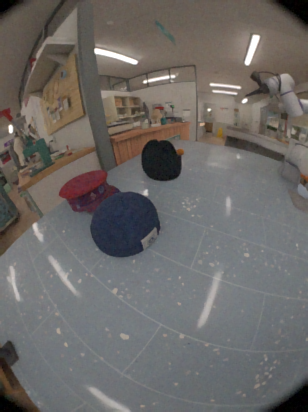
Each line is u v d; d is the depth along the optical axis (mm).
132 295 199
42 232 346
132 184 532
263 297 133
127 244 251
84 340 117
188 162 683
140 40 812
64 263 255
